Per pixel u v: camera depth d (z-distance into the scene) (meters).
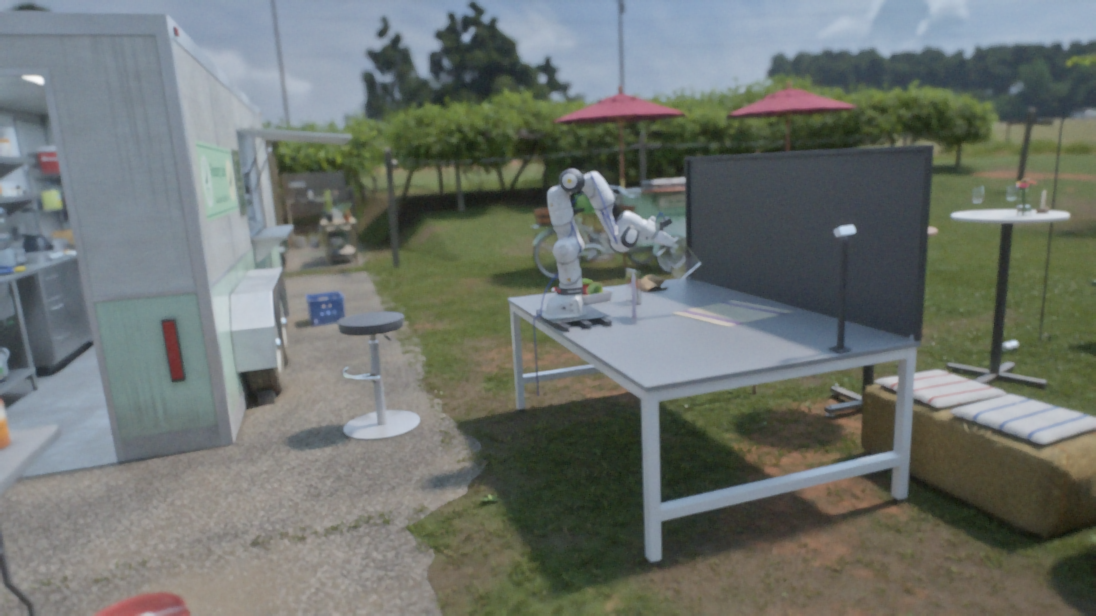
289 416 4.362
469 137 13.550
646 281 4.120
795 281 3.469
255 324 4.393
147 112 3.524
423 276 9.840
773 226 3.588
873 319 2.997
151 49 3.480
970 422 2.833
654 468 2.480
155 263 3.660
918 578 2.402
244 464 3.662
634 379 2.478
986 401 2.934
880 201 2.884
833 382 4.467
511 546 2.723
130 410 3.751
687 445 3.611
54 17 3.328
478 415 4.210
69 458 3.861
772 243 3.612
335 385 4.956
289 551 2.785
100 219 3.544
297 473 3.516
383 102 49.963
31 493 3.446
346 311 7.621
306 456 3.724
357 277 10.090
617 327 3.262
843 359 2.669
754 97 15.699
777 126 15.384
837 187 3.113
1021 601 2.255
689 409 4.124
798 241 3.412
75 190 3.487
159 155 3.575
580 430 3.859
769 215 3.609
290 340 6.400
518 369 4.170
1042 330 5.419
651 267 9.512
